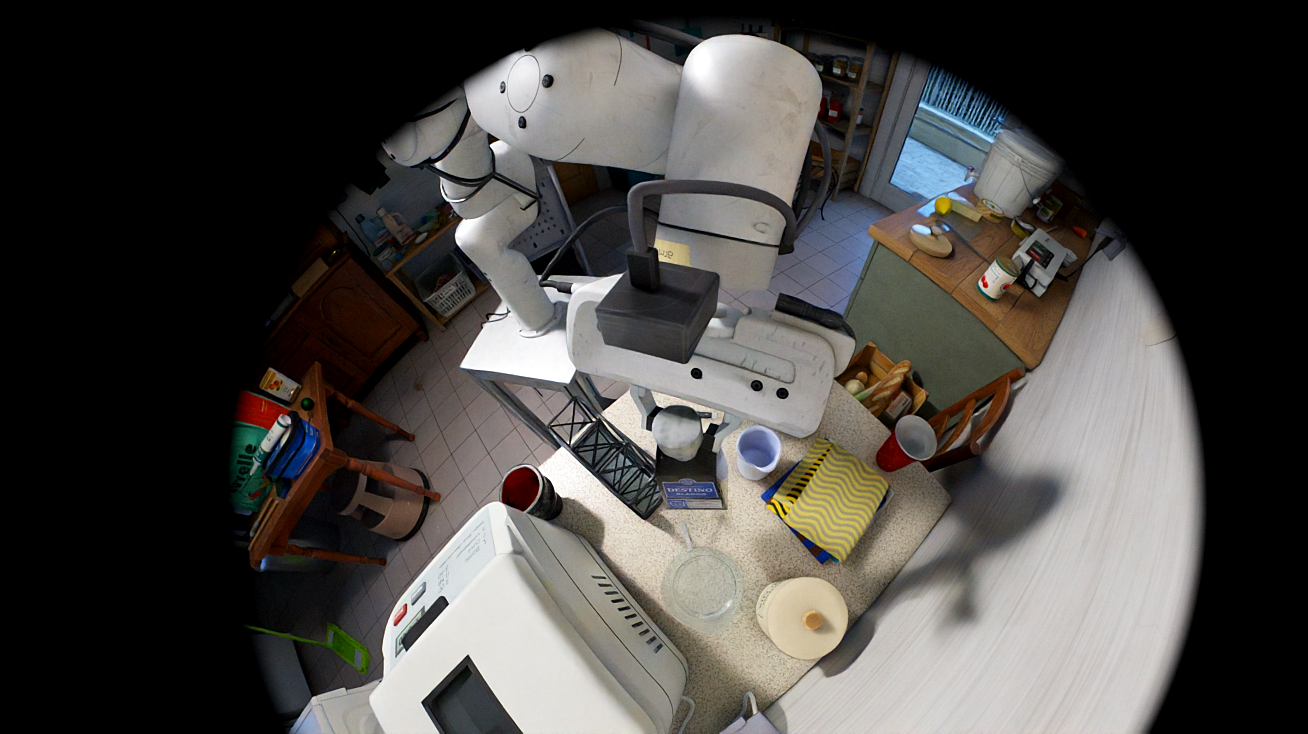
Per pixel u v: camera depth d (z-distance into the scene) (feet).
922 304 2.621
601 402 4.269
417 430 5.215
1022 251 2.007
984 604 0.891
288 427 2.089
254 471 1.909
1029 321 2.092
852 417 1.975
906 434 1.731
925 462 2.255
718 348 0.676
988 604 0.872
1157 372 0.626
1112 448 0.720
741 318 0.612
